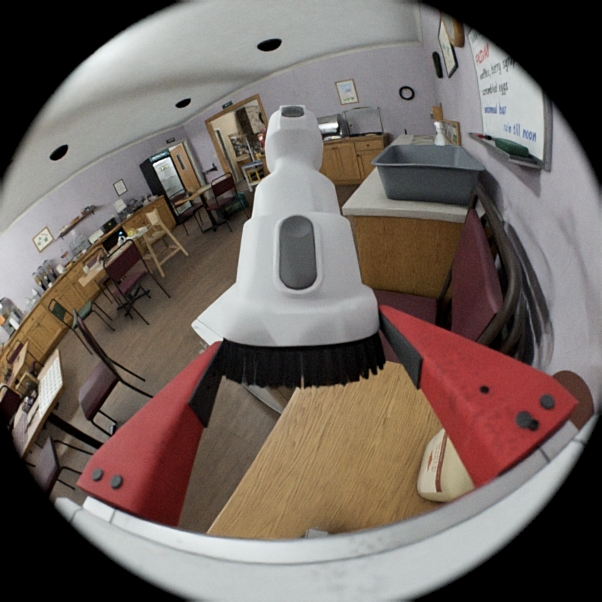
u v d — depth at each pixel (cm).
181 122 446.3
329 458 28.6
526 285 34.9
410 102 261.1
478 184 71.8
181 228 475.9
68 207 289.1
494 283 29.7
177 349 178.5
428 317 69.8
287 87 325.0
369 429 30.4
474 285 36.7
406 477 23.2
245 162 678.6
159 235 282.3
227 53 162.9
